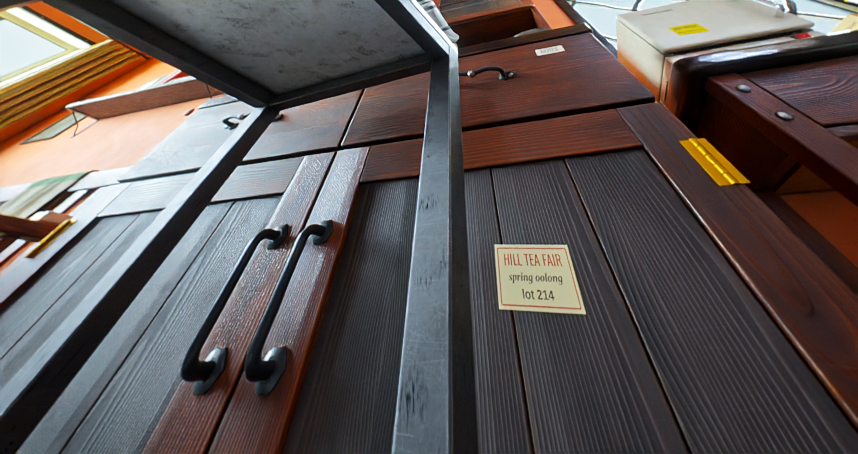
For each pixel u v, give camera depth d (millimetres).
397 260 264
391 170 350
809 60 443
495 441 165
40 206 997
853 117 353
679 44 566
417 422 115
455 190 205
